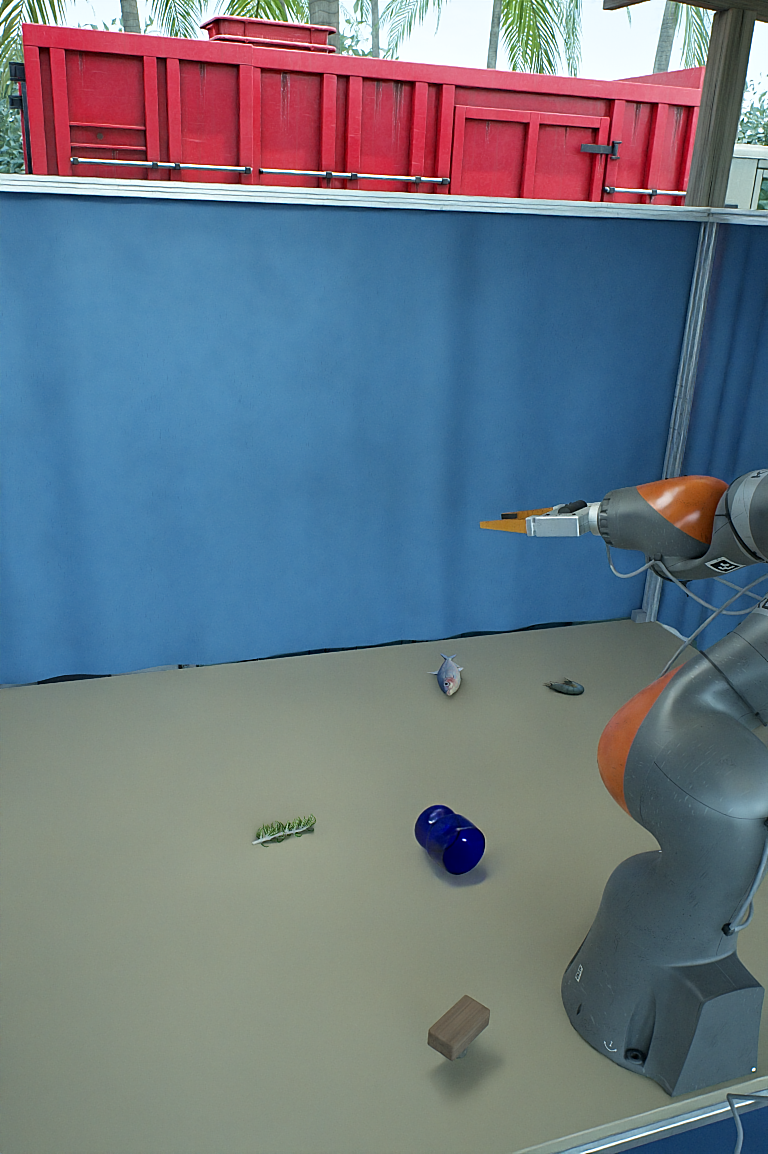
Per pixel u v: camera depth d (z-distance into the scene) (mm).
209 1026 1266
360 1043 1251
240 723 1982
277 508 2154
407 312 2093
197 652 2205
